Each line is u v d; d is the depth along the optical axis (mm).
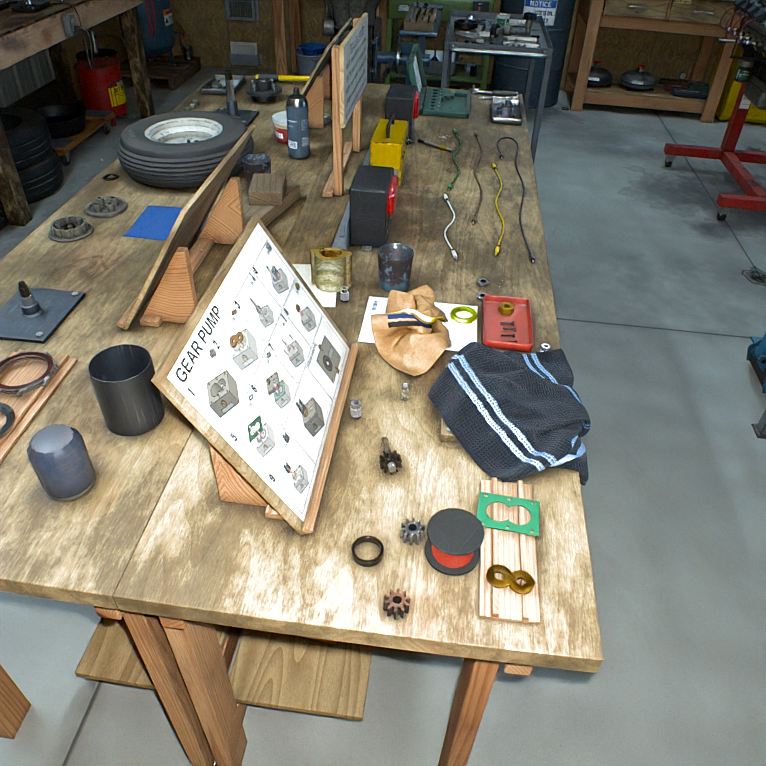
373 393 1194
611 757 1515
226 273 985
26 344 1276
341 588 885
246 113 2323
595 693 1634
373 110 2414
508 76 5121
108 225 1665
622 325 2895
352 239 1603
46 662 1650
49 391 1163
